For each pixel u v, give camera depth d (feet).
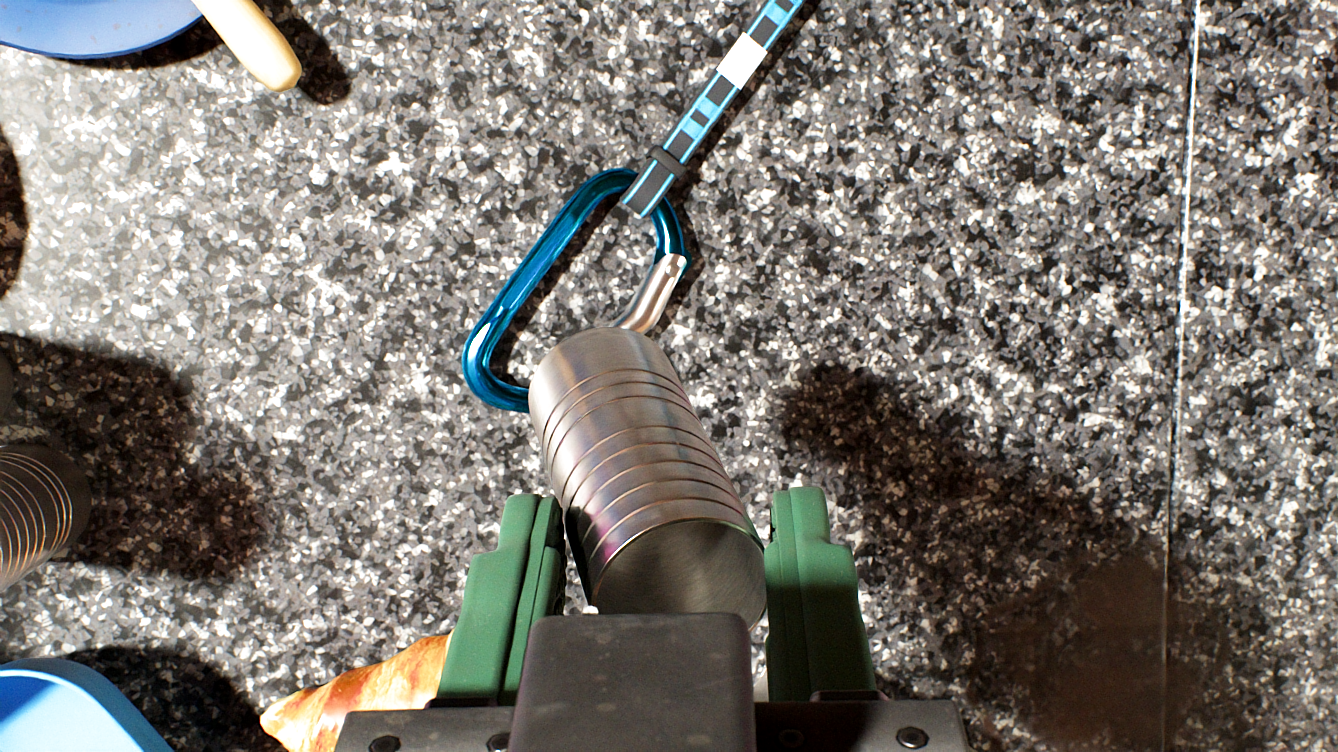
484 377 1.480
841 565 0.833
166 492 1.493
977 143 1.563
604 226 1.518
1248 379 1.645
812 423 1.580
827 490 1.594
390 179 1.481
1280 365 1.647
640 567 1.015
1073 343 1.610
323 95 1.461
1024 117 1.566
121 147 1.442
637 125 1.509
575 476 0.952
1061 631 1.656
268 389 1.493
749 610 0.926
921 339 1.585
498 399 1.493
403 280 1.497
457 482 1.534
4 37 1.372
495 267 1.508
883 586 1.619
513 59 1.482
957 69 1.548
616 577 0.994
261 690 1.536
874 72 1.536
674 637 0.616
